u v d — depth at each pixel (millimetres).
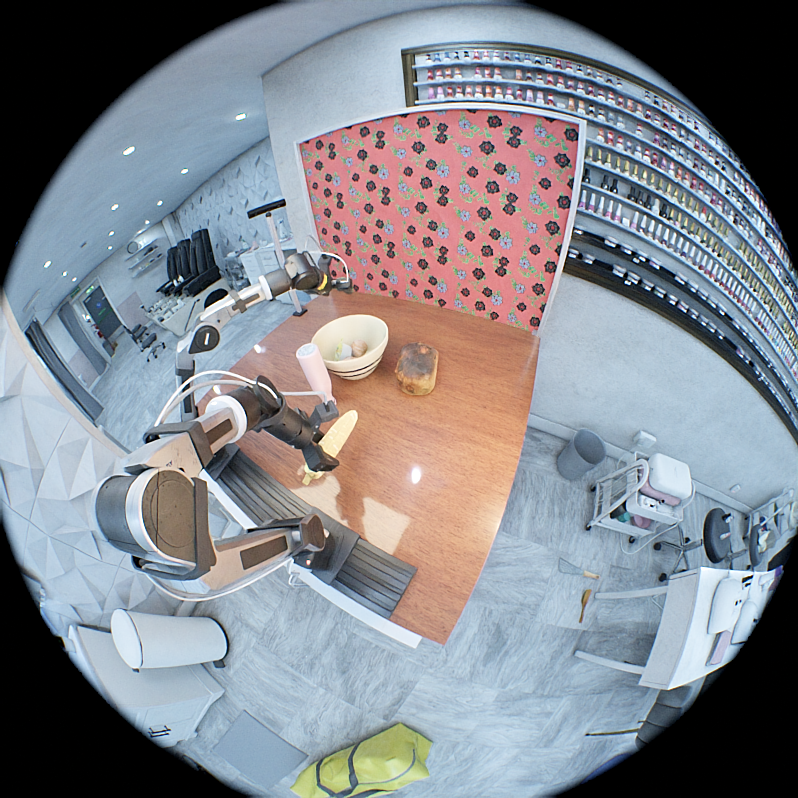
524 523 1162
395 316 1023
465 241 771
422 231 814
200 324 364
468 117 398
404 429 665
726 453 620
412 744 356
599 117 220
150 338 2536
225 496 558
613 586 807
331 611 940
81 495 314
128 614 303
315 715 513
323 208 888
